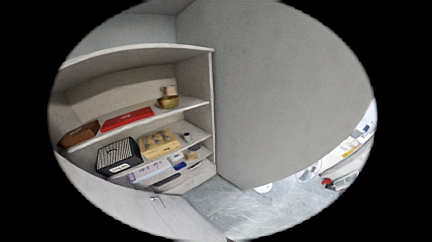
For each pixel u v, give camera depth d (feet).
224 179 3.933
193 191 3.222
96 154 0.924
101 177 0.628
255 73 0.893
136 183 1.360
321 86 0.465
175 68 1.824
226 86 1.295
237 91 1.207
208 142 2.419
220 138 2.130
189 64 1.413
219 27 0.729
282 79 0.721
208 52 1.005
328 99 0.457
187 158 2.221
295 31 0.297
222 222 1.441
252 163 1.696
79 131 0.459
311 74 0.483
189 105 1.357
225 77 1.219
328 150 0.536
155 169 1.754
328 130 0.527
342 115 0.378
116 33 0.541
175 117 2.586
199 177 2.844
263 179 1.650
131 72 1.301
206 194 3.070
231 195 2.950
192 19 0.814
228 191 3.197
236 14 0.449
